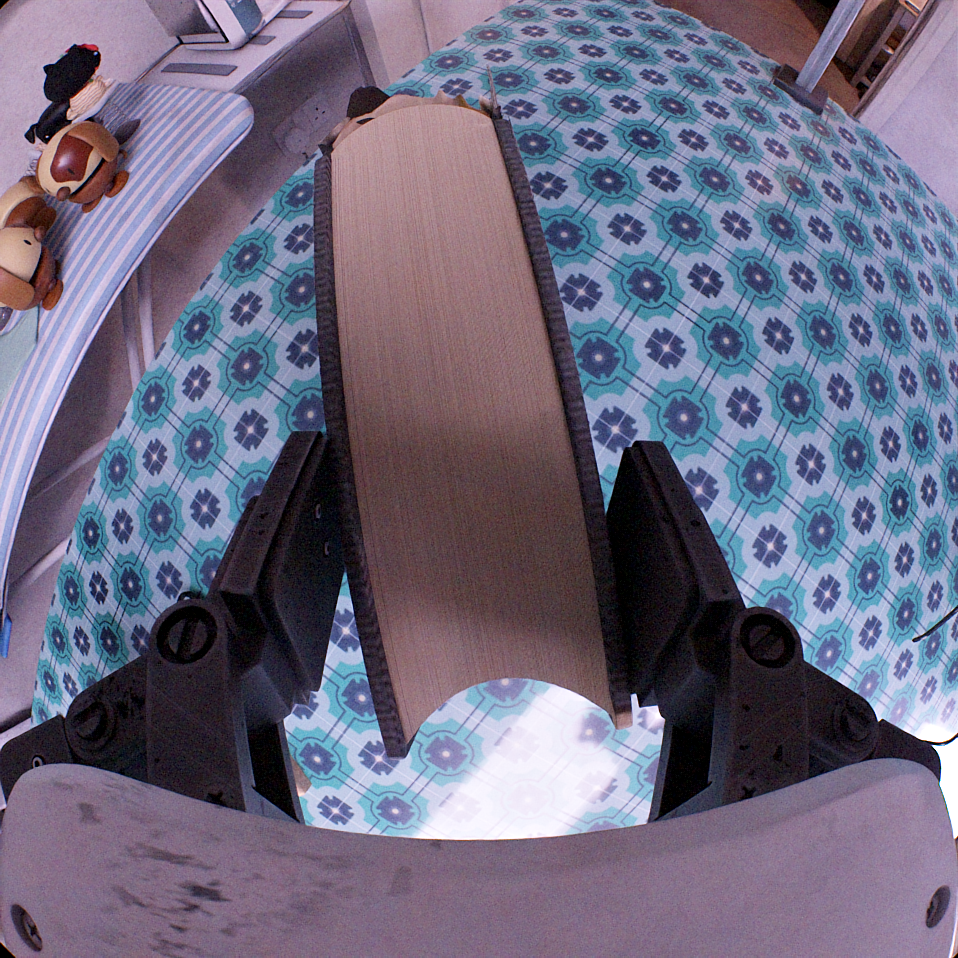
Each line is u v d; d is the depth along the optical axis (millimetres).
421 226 93
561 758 266
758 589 267
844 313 278
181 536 291
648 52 307
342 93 764
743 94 299
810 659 260
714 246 287
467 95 309
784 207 287
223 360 299
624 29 312
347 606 281
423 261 92
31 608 731
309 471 77
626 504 88
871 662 255
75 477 759
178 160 266
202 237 748
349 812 269
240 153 677
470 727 271
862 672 255
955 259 274
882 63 977
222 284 305
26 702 759
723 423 277
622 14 315
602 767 264
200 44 289
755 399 277
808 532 268
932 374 269
